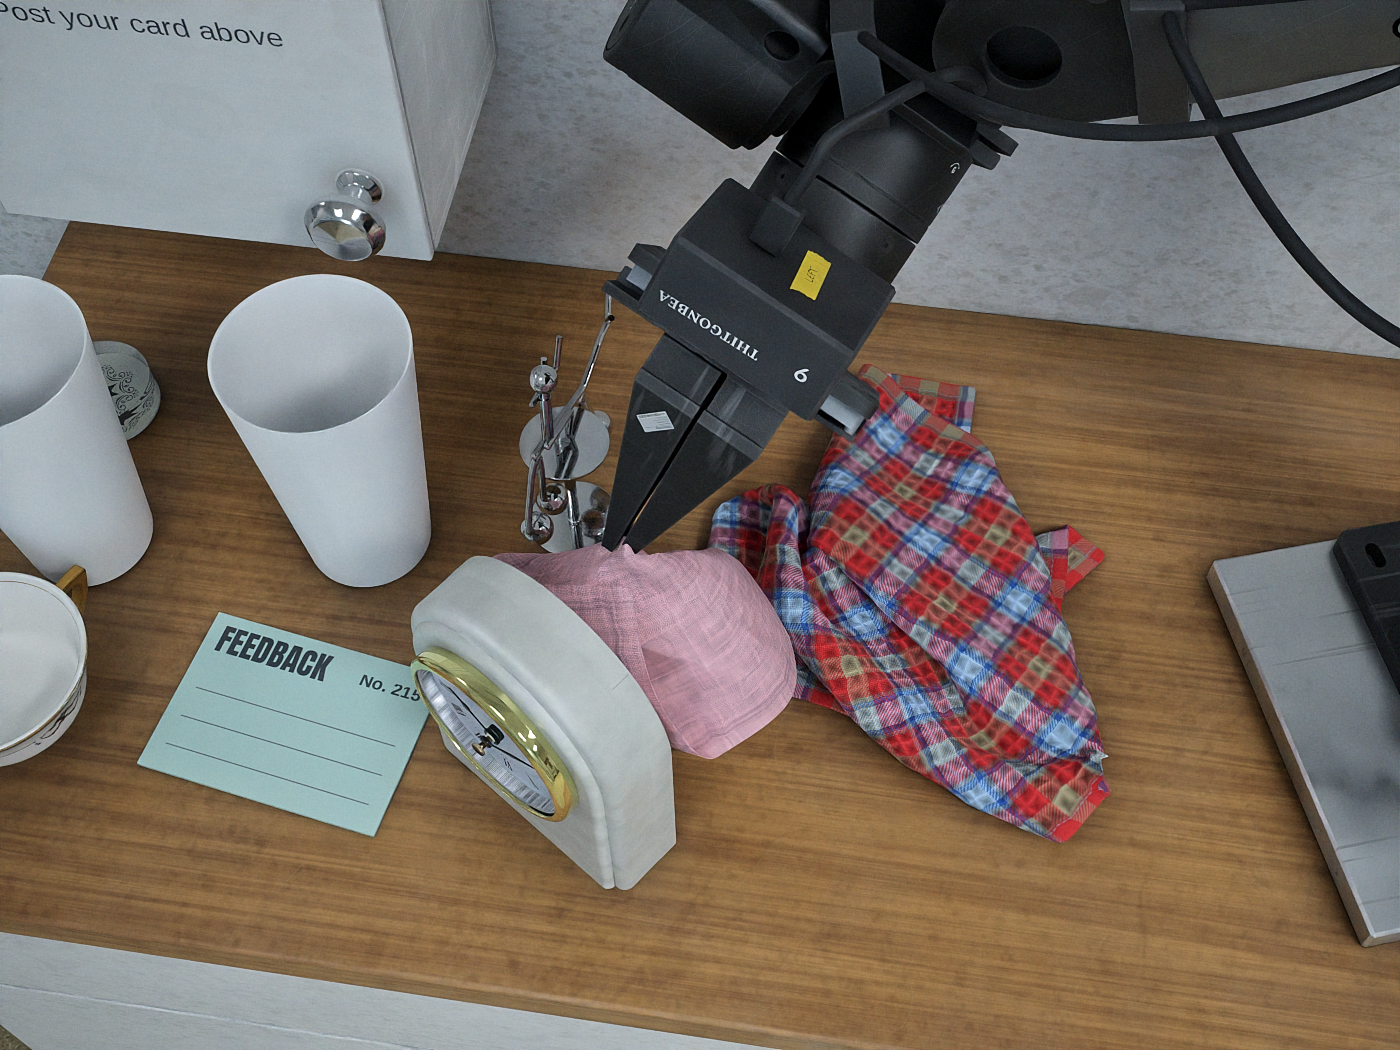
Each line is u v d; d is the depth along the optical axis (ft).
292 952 2.375
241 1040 2.991
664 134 2.765
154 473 2.827
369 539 2.554
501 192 2.943
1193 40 1.590
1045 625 2.587
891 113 1.848
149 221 2.445
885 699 2.489
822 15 1.772
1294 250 1.451
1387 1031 2.308
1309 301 2.868
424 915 2.404
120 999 2.871
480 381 2.931
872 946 2.376
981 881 2.428
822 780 2.516
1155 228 2.777
